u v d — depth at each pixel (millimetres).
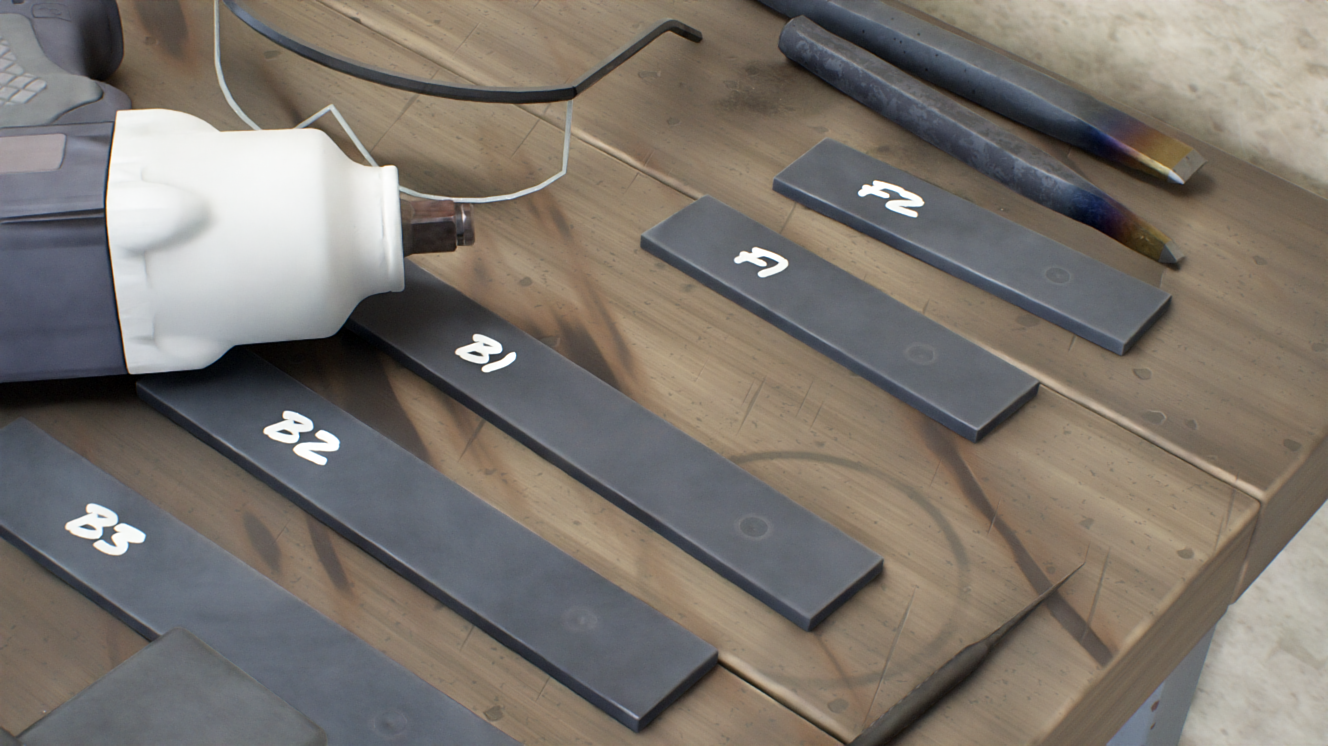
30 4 796
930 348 741
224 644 620
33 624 629
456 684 624
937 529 685
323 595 646
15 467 667
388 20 882
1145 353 758
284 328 693
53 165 676
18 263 663
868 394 731
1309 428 735
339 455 682
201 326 686
